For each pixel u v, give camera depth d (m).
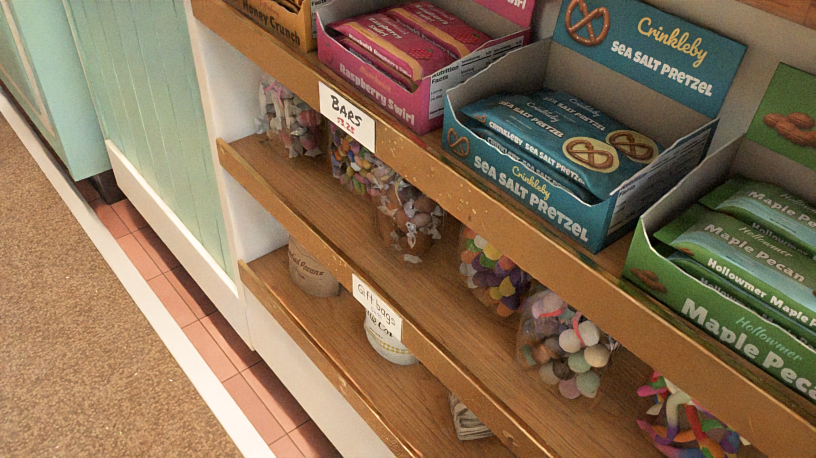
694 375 0.378
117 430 1.107
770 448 0.358
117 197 1.525
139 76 1.027
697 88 0.454
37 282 1.342
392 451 0.786
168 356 1.220
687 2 0.459
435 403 0.811
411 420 0.793
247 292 0.996
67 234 1.448
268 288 0.940
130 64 1.038
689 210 0.416
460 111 0.507
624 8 0.478
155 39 0.903
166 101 0.973
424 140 0.526
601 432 0.559
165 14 0.838
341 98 0.554
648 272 0.404
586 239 0.436
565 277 0.430
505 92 0.513
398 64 0.533
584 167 0.433
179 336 1.252
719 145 0.483
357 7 0.608
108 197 1.511
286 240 1.005
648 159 0.471
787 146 0.420
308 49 0.623
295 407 1.151
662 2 0.473
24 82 1.390
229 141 0.847
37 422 1.113
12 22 1.254
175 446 1.090
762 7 0.255
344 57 0.576
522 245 0.450
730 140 0.475
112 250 1.413
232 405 1.147
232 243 0.951
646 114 0.492
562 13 0.517
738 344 0.377
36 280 1.346
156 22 0.874
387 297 0.646
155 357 1.218
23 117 1.767
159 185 1.194
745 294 0.374
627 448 0.549
